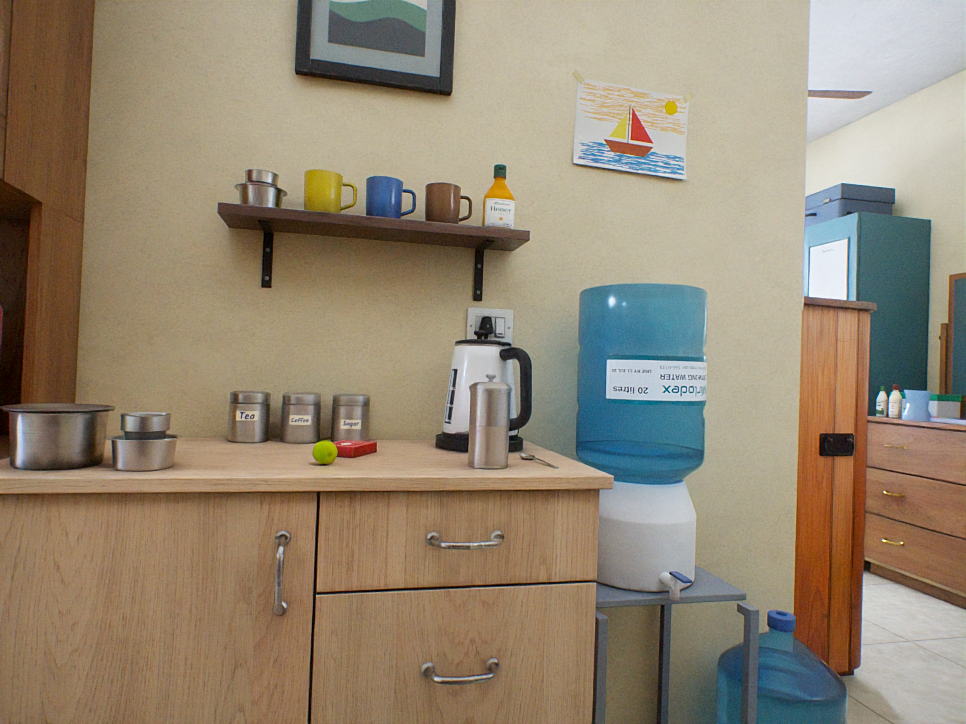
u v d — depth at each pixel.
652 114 1.515
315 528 0.891
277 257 1.314
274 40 1.317
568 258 1.463
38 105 1.028
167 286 1.265
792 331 1.601
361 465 0.988
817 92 2.984
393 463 1.021
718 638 1.544
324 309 1.335
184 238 1.273
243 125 1.301
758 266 1.580
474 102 1.415
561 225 1.460
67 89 1.132
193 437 1.265
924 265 3.513
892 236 3.465
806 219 3.883
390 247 1.368
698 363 1.223
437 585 0.929
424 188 1.387
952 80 3.438
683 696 1.521
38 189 1.040
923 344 3.506
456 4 1.407
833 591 1.985
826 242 3.624
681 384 1.197
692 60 1.542
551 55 1.458
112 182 1.244
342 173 1.346
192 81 1.279
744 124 1.574
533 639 0.963
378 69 1.340
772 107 1.594
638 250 1.504
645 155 1.507
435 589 0.931
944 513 2.902
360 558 0.904
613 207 1.490
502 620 0.952
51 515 0.814
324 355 1.334
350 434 1.250
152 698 0.840
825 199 3.710
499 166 1.338
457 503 0.937
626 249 1.497
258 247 1.306
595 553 0.987
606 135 1.487
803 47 1.616
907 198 3.683
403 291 1.374
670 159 1.522
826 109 3.925
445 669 0.931
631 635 1.491
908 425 3.122
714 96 1.556
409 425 1.374
